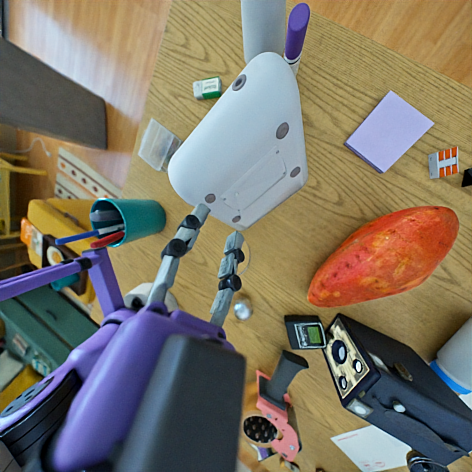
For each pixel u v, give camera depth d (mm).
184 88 257
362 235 196
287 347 315
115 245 242
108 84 1073
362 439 314
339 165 223
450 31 624
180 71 252
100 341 248
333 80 204
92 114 1042
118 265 395
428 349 246
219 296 113
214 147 137
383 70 190
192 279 341
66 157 1321
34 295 1606
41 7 1080
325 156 225
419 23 641
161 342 60
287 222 260
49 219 913
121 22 958
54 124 880
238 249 136
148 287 351
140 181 320
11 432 158
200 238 312
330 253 253
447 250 150
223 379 50
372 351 205
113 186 1256
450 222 150
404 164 204
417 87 185
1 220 1365
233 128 130
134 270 383
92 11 991
